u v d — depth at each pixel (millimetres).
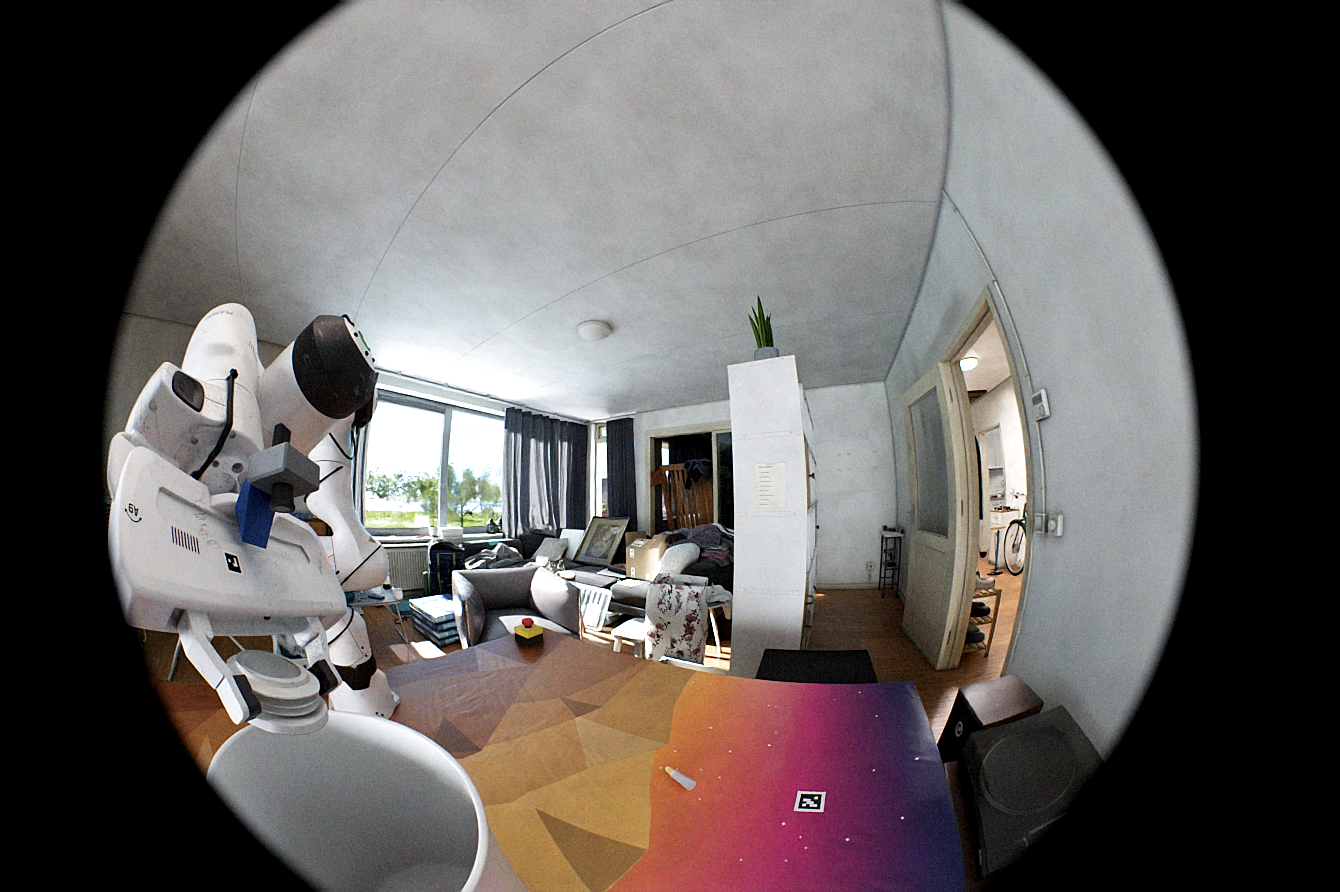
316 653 94
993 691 363
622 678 709
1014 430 2435
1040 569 495
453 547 2741
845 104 519
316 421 171
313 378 152
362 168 599
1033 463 607
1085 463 301
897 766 243
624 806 283
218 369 63
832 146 748
